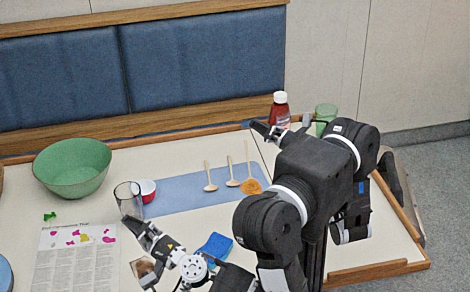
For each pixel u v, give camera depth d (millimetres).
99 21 2279
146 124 2680
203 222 1689
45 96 2429
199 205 1745
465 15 2738
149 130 2642
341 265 1547
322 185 1074
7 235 1671
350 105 2909
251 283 1161
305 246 1236
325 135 1232
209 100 2611
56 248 1624
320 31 2621
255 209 1043
